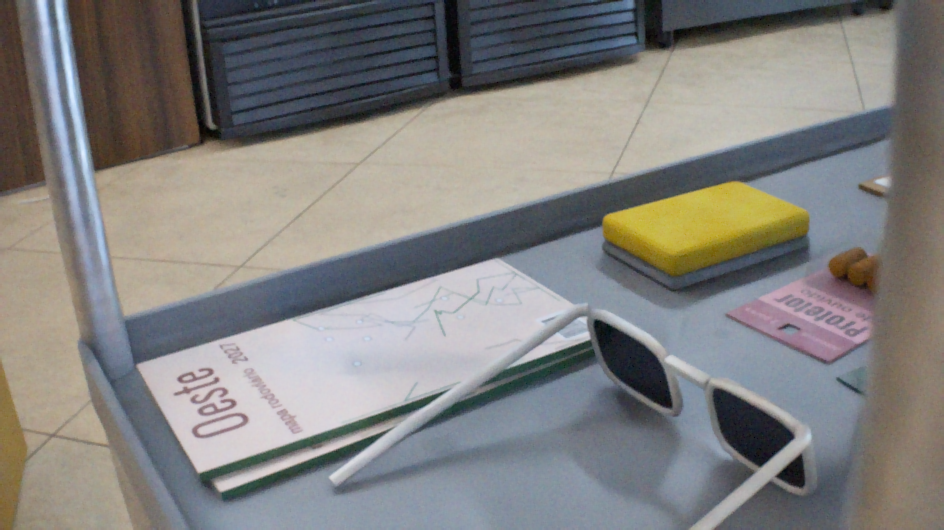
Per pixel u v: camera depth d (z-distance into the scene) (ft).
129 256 6.578
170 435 1.519
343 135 8.759
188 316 1.796
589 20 10.041
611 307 1.829
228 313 1.837
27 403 4.876
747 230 1.918
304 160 8.190
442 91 9.486
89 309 1.627
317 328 1.750
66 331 5.608
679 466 1.377
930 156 0.186
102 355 1.663
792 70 10.079
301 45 8.557
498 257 2.060
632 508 1.300
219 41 8.212
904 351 0.205
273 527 1.305
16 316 5.827
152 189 7.807
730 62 10.469
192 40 8.589
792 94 9.234
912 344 0.202
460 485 1.372
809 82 9.621
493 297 1.820
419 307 1.801
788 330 1.705
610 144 8.084
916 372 0.202
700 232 1.913
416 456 1.442
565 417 1.511
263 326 1.841
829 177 2.379
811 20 12.482
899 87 0.201
